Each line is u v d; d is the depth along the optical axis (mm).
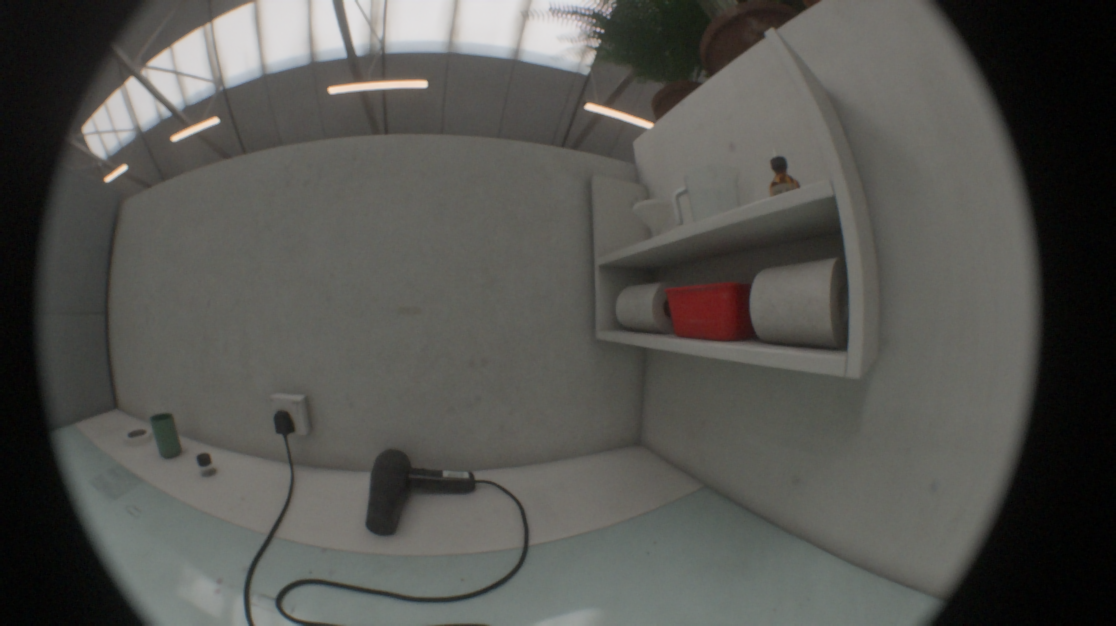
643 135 645
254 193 413
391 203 523
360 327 505
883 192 147
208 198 358
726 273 445
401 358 529
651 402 655
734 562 225
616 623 178
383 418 513
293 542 224
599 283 614
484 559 298
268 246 435
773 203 216
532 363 607
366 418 502
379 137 508
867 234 152
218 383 378
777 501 281
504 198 592
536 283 611
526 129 5133
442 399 551
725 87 361
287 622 89
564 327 628
